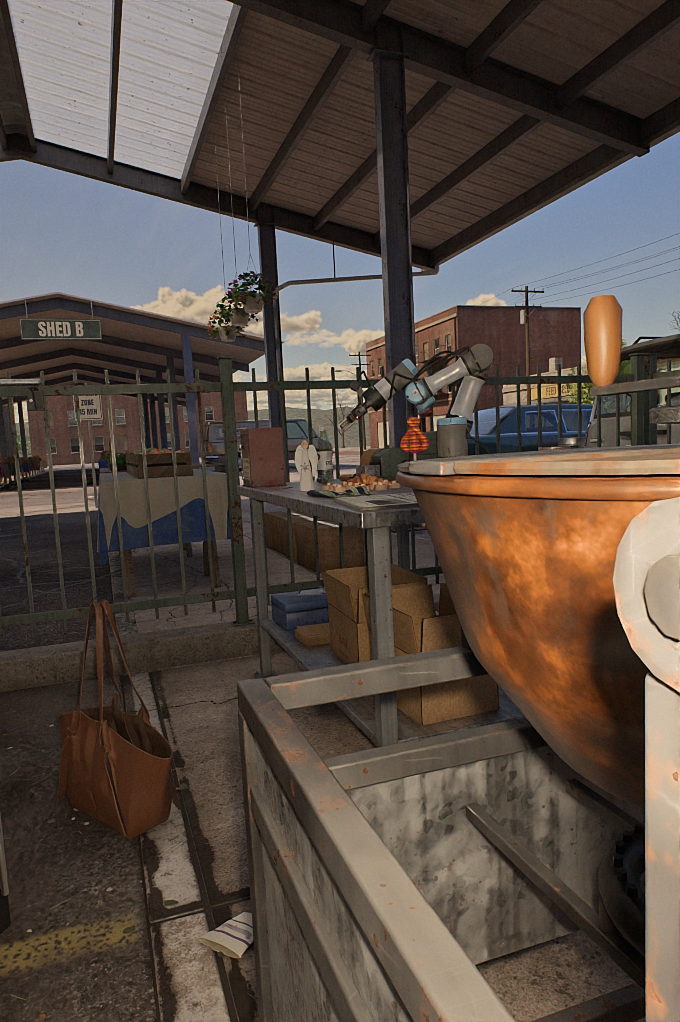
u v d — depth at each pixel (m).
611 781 0.437
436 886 0.805
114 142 9.657
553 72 7.060
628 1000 0.904
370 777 0.748
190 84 8.271
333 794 0.476
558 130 8.091
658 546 0.150
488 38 6.525
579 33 6.447
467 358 2.042
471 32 6.646
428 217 11.086
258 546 2.752
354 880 0.388
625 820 0.739
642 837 0.597
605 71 6.635
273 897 0.671
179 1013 1.157
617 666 0.362
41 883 1.529
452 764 0.780
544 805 0.846
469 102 7.793
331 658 2.227
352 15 6.544
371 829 0.430
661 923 0.161
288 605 2.580
